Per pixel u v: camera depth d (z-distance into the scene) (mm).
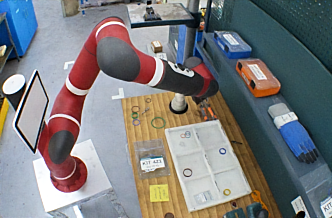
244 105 1059
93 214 1555
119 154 1983
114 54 545
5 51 2587
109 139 2090
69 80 774
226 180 917
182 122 1144
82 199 903
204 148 1008
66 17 4006
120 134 2141
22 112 555
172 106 1183
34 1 4951
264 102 730
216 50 936
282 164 794
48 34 3511
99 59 558
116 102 2434
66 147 726
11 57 2893
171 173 940
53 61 2930
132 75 588
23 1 2824
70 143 739
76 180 934
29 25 3182
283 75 740
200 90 764
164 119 1151
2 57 2480
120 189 1742
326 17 549
